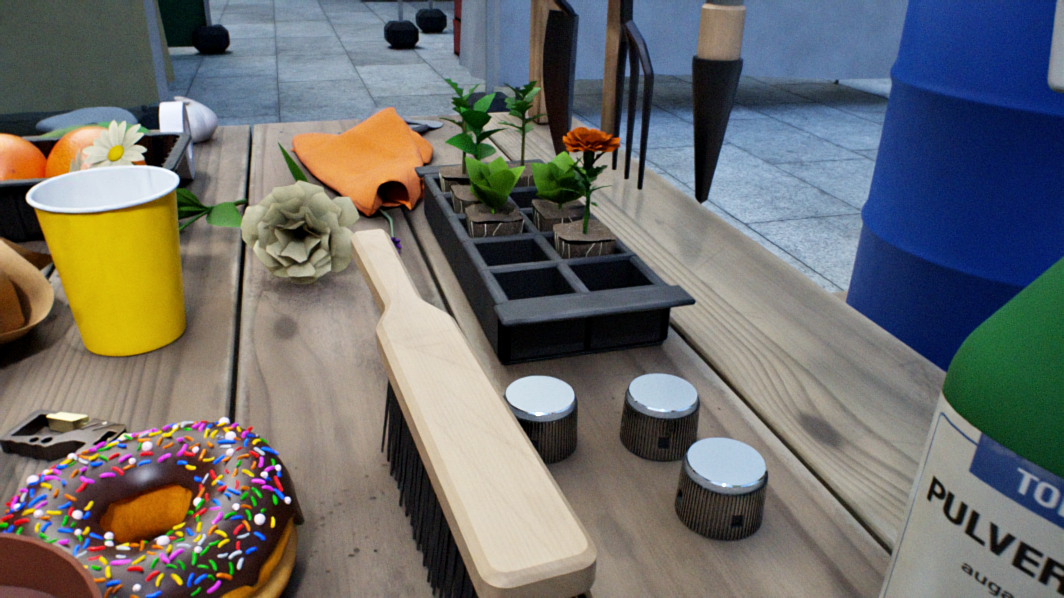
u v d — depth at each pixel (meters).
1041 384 0.171
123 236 0.417
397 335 0.343
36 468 0.359
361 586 0.301
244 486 0.278
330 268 0.536
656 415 0.366
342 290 0.536
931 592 0.205
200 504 0.273
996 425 0.180
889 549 0.328
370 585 0.302
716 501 0.320
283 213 0.512
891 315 1.052
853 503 0.350
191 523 0.265
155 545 0.252
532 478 0.258
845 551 0.323
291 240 0.528
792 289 0.552
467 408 0.294
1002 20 0.849
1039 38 0.828
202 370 0.439
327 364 0.448
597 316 0.429
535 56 0.944
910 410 0.418
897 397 0.429
